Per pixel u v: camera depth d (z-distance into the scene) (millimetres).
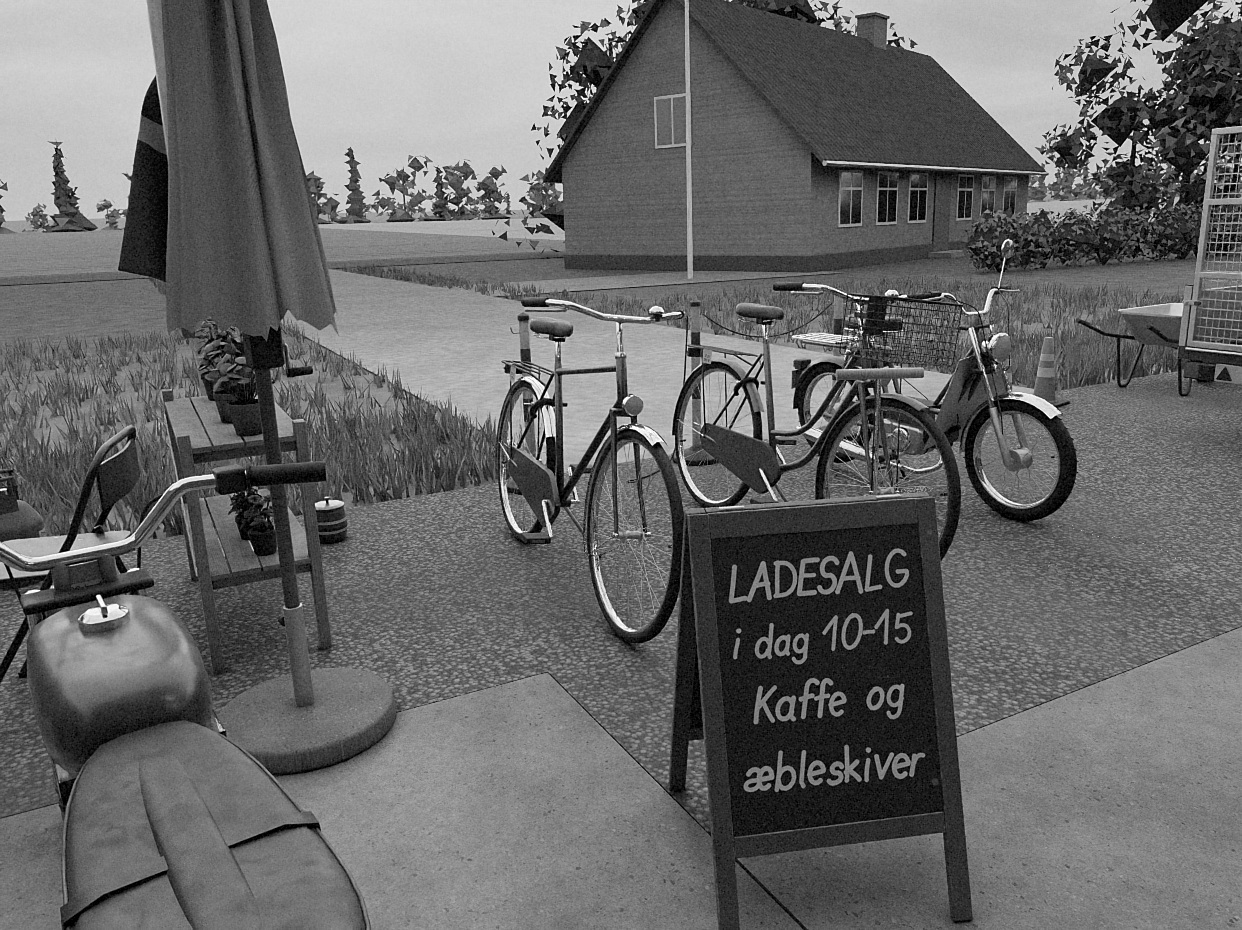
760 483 3963
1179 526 3987
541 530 4176
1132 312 6737
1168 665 2797
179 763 1038
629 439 3028
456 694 2750
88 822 951
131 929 801
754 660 1796
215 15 2072
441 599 3445
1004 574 3525
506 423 4236
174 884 852
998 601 3286
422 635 3149
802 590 1818
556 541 4028
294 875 860
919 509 1857
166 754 1052
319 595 3019
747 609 1801
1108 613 3164
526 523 4278
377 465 5135
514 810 2202
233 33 2066
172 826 924
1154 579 3436
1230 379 4998
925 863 1983
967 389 4251
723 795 1768
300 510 4537
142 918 814
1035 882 1918
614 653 2979
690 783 2287
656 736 2498
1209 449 5202
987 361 4112
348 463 4920
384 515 4455
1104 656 2865
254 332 2165
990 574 3528
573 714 2621
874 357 3384
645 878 1963
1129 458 5067
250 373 2833
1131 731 2454
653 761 2384
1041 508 3984
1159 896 1868
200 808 954
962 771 2303
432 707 2680
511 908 1888
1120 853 1995
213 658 2901
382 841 2105
